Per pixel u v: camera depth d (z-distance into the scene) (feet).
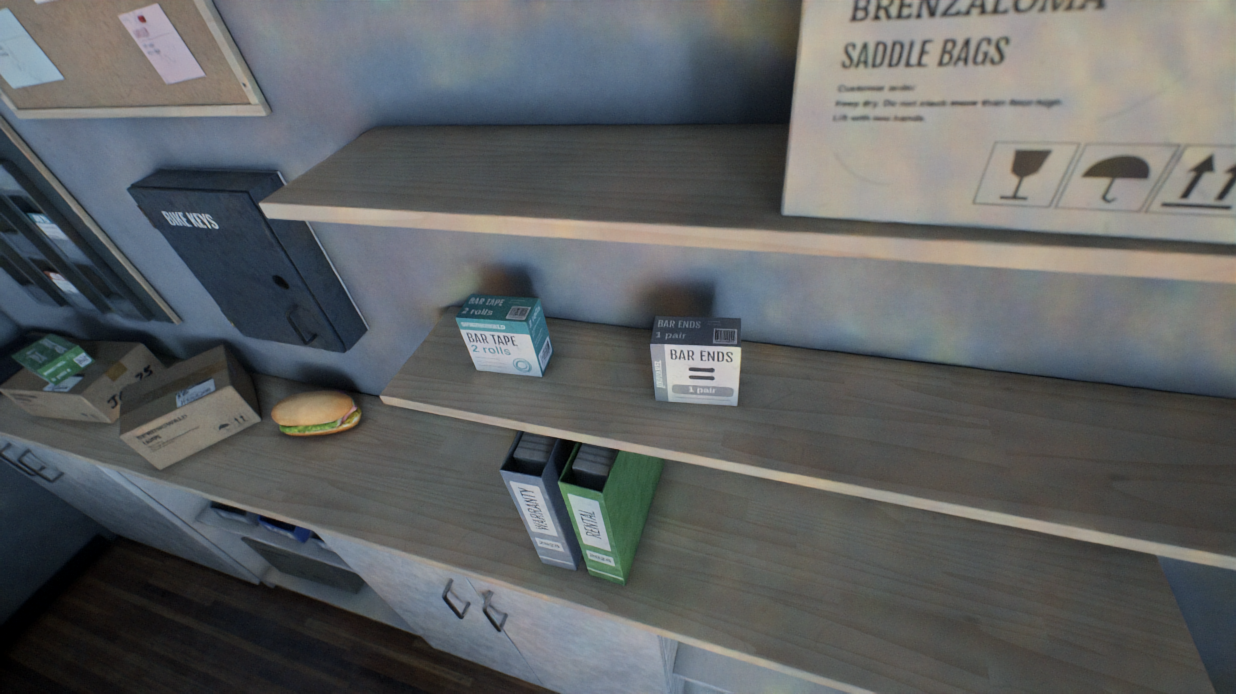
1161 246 1.245
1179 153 1.137
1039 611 2.756
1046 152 1.218
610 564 2.969
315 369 4.613
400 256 3.262
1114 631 2.651
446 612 4.286
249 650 5.985
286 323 3.670
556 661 4.252
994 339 2.390
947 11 1.110
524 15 2.072
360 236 3.252
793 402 2.501
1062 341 2.295
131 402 4.215
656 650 3.255
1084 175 1.222
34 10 2.783
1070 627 2.687
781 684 3.784
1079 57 1.089
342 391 4.283
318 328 3.583
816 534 3.202
